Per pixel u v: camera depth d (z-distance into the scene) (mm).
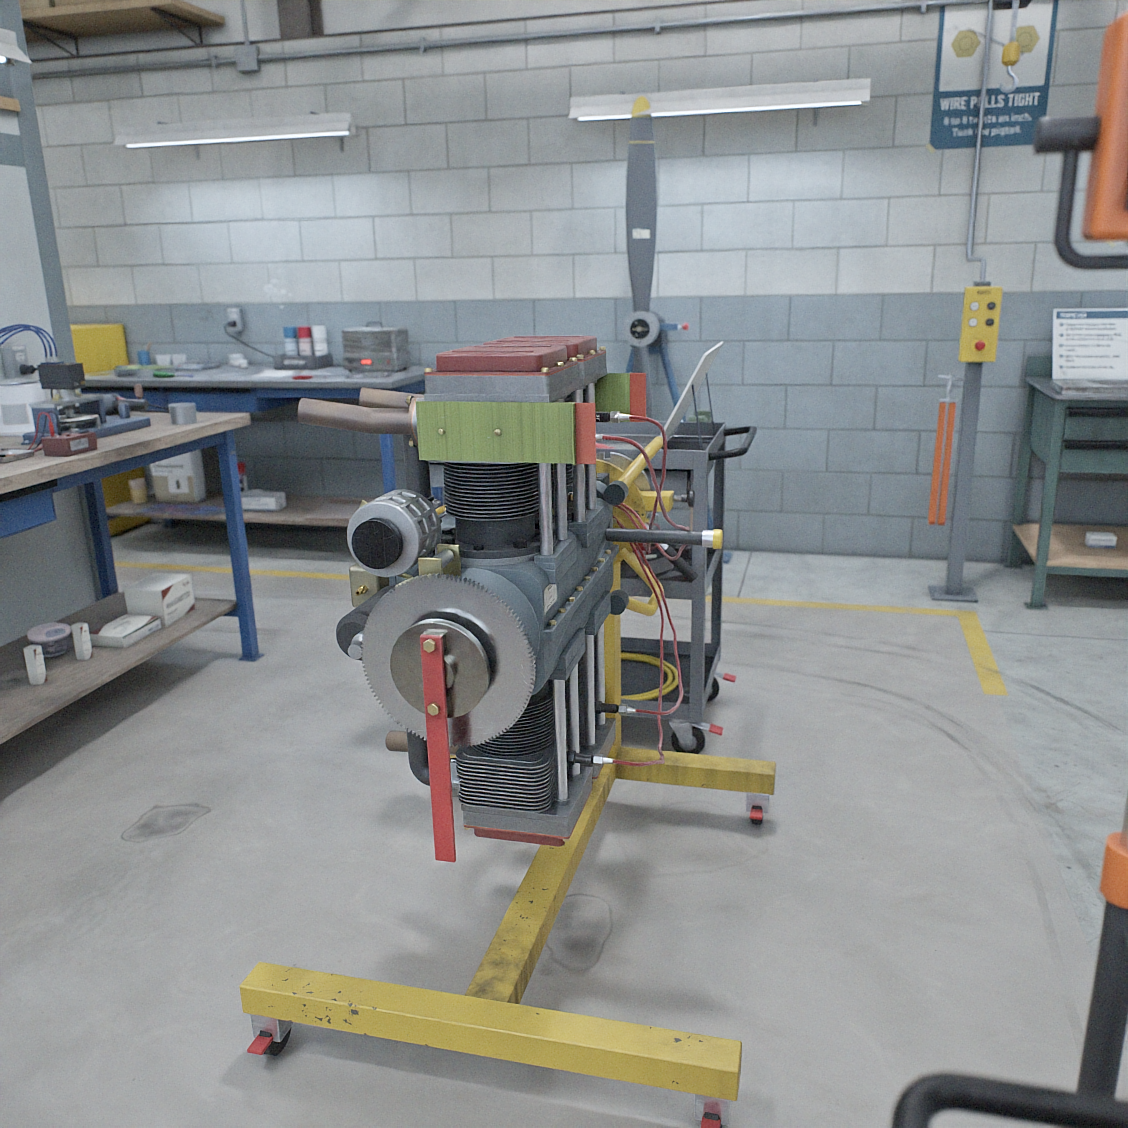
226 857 2485
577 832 2261
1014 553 4642
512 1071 1804
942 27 4175
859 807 2647
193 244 5291
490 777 1763
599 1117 1702
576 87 4599
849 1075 1778
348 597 4443
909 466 4707
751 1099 1732
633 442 1581
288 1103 1746
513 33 4600
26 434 3003
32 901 2327
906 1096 593
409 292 5072
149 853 2510
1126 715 3139
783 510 4913
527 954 1865
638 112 4215
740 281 4660
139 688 3515
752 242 4599
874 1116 1692
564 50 4567
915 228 4415
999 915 2200
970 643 3751
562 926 2197
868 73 4291
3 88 3358
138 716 3292
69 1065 1841
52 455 2790
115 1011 1973
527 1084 1774
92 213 5386
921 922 2183
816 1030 1884
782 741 3020
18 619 3498
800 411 4759
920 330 4528
